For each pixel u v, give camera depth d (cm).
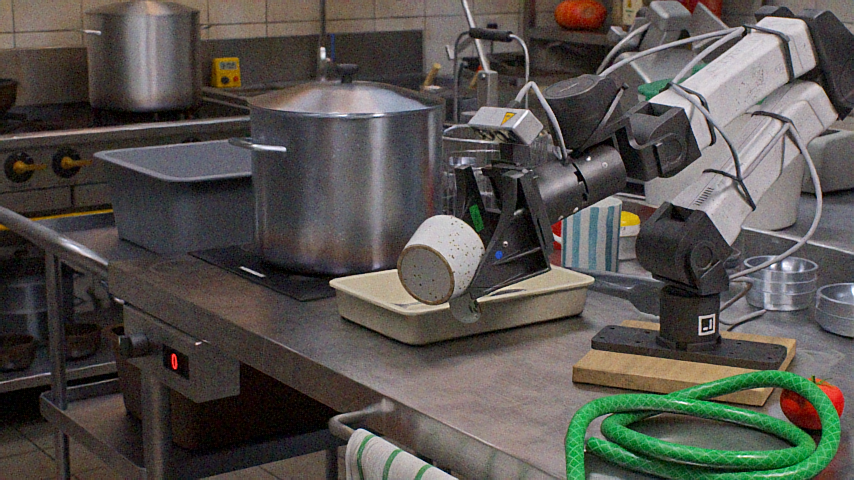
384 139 189.6
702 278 149.6
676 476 124.5
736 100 150.3
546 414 142.1
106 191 370.0
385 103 191.4
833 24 152.2
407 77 470.7
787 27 152.1
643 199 250.4
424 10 485.8
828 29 152.0
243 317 175.8
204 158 251.6
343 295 173.4
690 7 485.4
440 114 197.9
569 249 195.9
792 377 135.8
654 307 177.0
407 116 190.8
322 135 188.5
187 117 412.3
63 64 412.2
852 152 257.8
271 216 194.9
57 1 413.0
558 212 141.3
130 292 198.2
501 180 139.7
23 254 398.7
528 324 173.5
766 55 151.1
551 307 174.2
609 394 148.2
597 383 150.9
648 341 156.9
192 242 221.8
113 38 382.8
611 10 533.3
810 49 152.9
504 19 505.8
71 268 404.3
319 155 189.2
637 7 473.4
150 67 384.1
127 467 219.3
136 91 384.9
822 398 132.1
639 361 153.1
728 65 150.5
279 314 177.2
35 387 418.6
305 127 188.9
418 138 192.9
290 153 190.7
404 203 193.1
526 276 137.4
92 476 352.4
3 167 353.1
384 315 166.6
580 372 151.4
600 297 186.2
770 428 136.1
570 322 174.6
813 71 155.7
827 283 187.1
